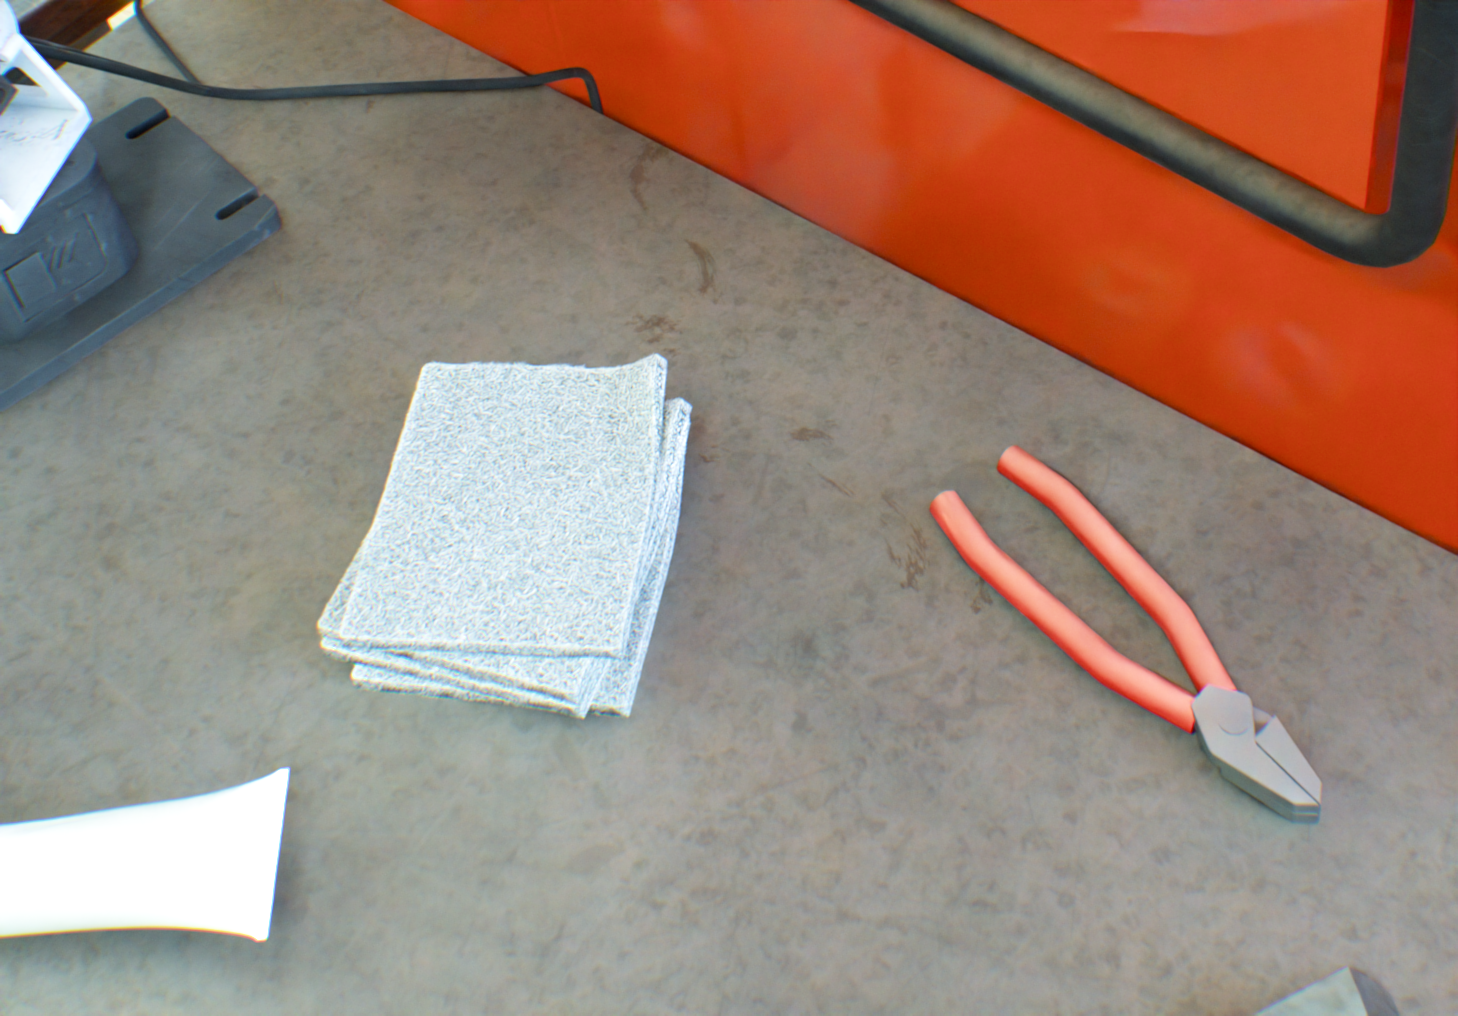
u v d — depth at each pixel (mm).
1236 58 817
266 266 1070
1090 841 821
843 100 1124
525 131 1123
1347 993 742
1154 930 794
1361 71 775
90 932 830
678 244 1057
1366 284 952
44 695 907
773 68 1147
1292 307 994
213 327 1045
